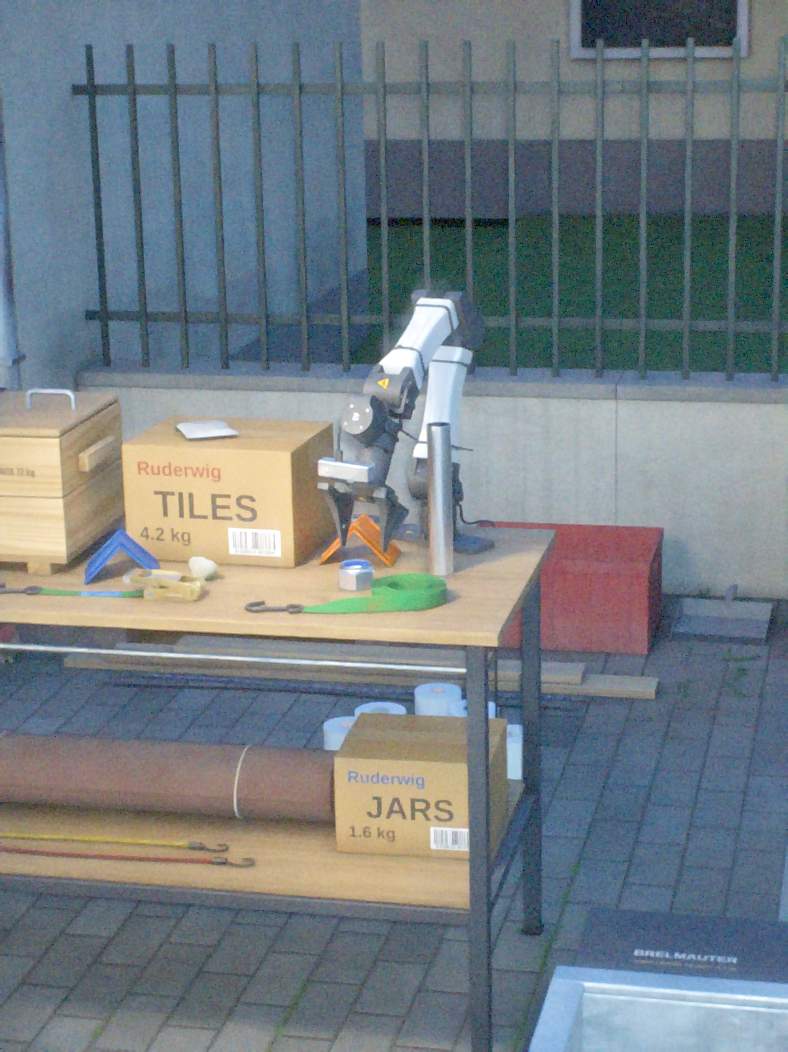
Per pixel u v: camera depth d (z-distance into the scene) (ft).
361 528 11.919
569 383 19.399
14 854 11.993
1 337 18.746
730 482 19.338
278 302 27.146
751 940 12.349
